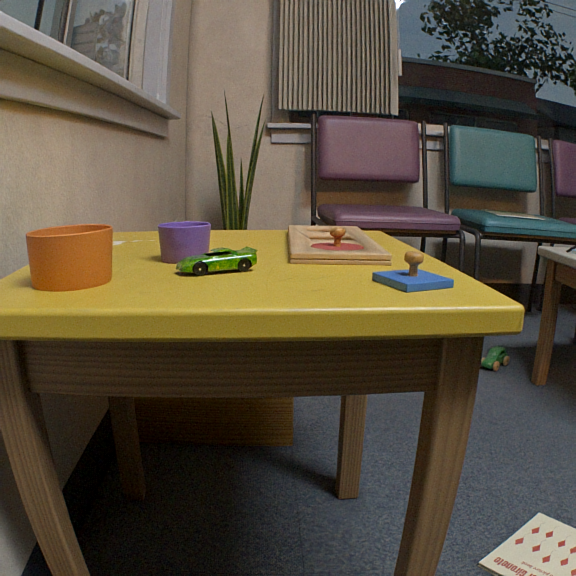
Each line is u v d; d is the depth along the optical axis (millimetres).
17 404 420
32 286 453
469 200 2298
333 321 396
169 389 438
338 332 399
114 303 397
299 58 1978
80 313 380
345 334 400
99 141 987
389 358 447
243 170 2225
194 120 2158
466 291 452
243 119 2168
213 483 997
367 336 402
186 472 1032
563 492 896
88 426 937
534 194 2300
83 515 835
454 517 871
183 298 415
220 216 2272
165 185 1753
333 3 1918
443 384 446
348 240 660
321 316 395
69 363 426
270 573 741
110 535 801
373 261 565
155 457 1082
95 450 959
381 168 2086
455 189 2282
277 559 776
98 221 1019
